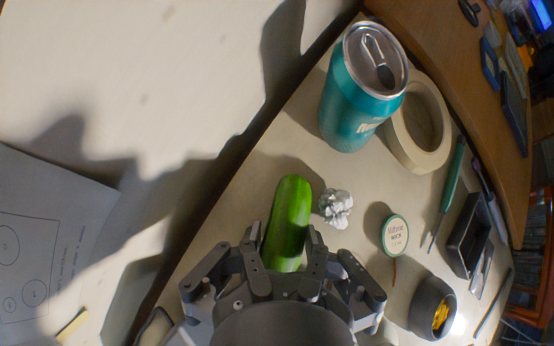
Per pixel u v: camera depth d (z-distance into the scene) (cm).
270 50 17.8
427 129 22.7
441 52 21.8
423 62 23.5
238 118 21.0
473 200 19.4
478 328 18.5
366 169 22.4
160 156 13.0
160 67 8.8
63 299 6.9
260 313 6.6
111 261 12.4
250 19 12.7
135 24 5.9
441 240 21.1
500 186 19.8
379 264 21.2
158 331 21.0
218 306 9.8
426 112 22.9
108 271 12.4
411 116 22.9
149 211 15.1
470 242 20.5
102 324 14.0
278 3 13.9
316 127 23.0
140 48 6.9
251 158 22.9
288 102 23.4
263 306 6.9
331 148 22.7
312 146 22.8
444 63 21.6
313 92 23.5
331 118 17.3
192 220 25.6
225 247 14.8
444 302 16.5
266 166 22.8
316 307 7.0
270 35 16.2
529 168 19.0
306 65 28.8
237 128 22.3
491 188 24.0
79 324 8.9
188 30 8.9
